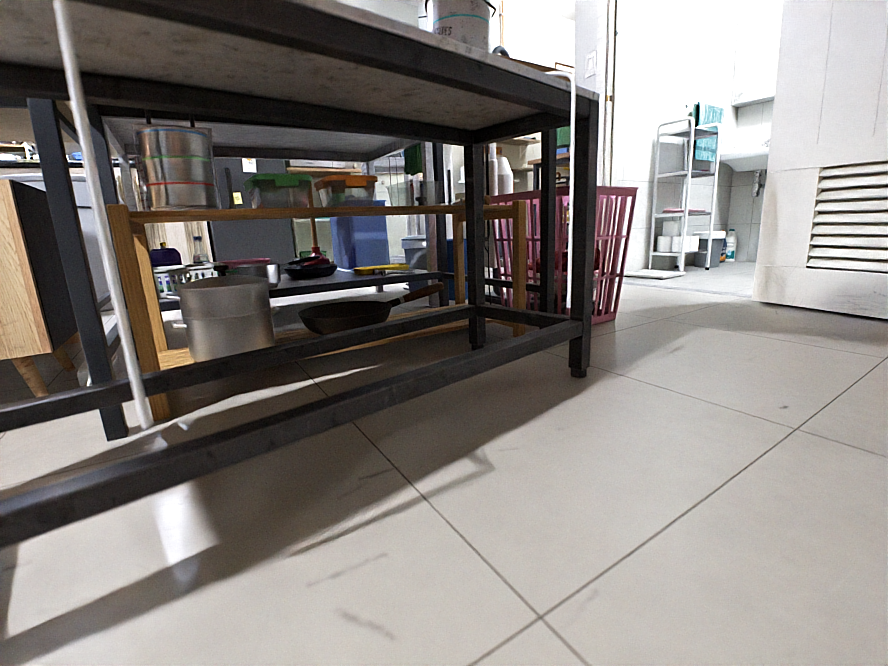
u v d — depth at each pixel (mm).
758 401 787
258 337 964
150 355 790
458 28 734
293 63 578
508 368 1040
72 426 803
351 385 970
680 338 1232
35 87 519
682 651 332
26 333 872
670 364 1015
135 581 425
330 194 3714
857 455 589
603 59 2140
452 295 2033
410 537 481
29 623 374
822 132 1387
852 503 491
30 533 341
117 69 553
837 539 437
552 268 1255
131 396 647
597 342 1229
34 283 868
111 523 517
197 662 340
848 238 1381
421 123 940
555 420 754
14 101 1066
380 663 337
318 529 499
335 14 451
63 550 470
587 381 932
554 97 732
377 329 945
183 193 821
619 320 1489
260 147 1932
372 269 1853
